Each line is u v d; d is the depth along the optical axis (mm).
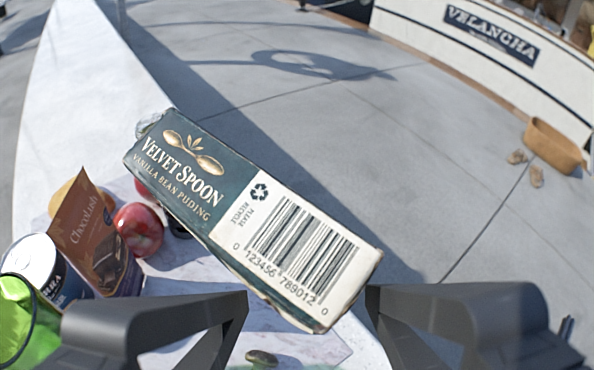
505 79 3268
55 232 188
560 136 1763
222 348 92
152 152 115
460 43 3564
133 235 353
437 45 3878
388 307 91
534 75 2898
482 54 3376
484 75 3501
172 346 313
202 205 105
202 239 102
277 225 101
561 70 2556
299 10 3467
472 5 3129
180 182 109
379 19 4454
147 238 367
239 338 333
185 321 71
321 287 94
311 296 93
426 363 76
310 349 332
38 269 239
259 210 103
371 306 111
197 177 109
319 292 94
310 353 329
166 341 61
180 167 111
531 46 2749
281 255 98
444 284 77
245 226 102
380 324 100
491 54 3270
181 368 81
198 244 417
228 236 101
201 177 109
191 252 406
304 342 338
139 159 114
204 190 107
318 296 93
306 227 100
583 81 2362
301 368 315
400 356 81
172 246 409
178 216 105
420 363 77
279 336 340
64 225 200
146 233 359
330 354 330
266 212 103
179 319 68
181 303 72
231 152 112
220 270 393
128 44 1839
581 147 2696
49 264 245
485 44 3272
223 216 103
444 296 57
